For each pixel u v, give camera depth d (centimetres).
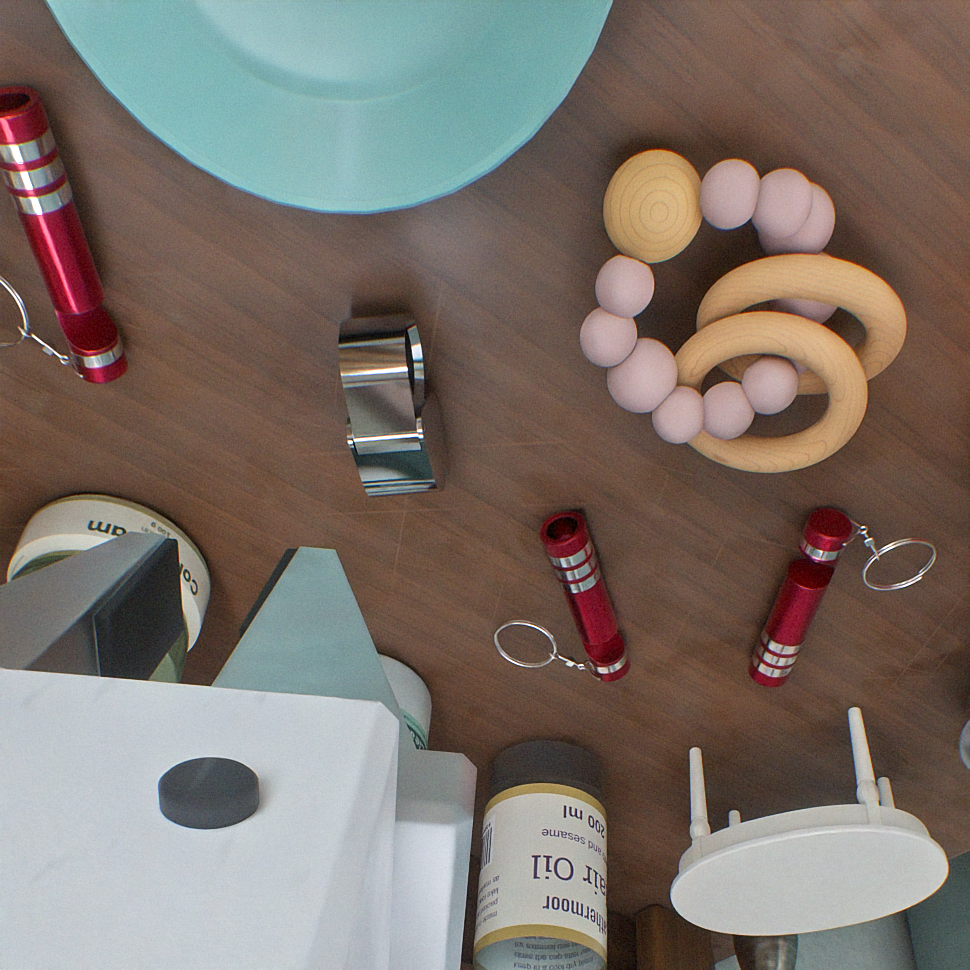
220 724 7.6
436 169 26.7
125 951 5.5
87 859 6.1
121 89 25.5
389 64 26.1
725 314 28.7
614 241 27.3
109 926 5.6
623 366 28.7
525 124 25.5
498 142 26.0
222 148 26.7
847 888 44.5
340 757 7.3
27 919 5.6
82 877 6.0
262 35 25.7
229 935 5.6
